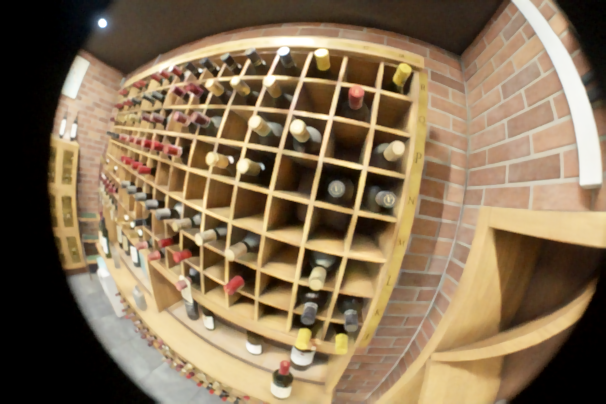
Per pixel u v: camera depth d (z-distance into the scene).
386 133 0.413
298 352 0.465
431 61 0.663
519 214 0.138
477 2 0.282
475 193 0.537
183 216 0.418
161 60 0.810
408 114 0.438
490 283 0.188
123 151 0.471
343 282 0.420
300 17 0.686
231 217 0.405
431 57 0.665
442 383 0.119
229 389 0.297
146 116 0.403
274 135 0.426
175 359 0.378
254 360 0.448
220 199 0.481
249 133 0.418
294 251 0.570
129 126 0.479
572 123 0.101
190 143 0.499
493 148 0.457
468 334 0.180
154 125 0.462
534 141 0.258
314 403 0.274
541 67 0.164
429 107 0.652
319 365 0.516
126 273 0.439
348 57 0.420
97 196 0.783
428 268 0.603
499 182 0.410
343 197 0.409
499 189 0.405
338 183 0.329
